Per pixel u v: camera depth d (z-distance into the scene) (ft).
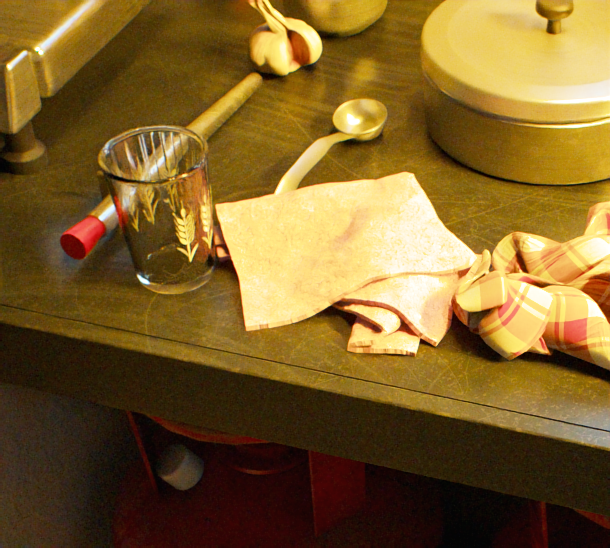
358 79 3.826
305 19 3.912
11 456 4.067
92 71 3.848
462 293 3.006
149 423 4.858
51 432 4.252
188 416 3.119
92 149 3.573
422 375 2.968
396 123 3.669
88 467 4.516
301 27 3.763
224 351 3.022
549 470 2.904
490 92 3.332
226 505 4.084
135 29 4.016
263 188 3.455
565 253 3.060
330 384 2.945
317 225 3.180
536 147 3.390
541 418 2.877
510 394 2.928
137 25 4.033
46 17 3.416
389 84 3.809
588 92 3.328
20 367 3.173
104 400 3.166
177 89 3.783
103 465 4.608
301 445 3.075
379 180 3.221
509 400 2.915
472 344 3.041
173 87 3.791
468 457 2.948
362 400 2.924
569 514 4.080
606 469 2.854
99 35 3.540
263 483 4.095
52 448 4.277
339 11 3.880
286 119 3.680
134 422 3.936
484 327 2.955
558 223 3.359
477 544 6.254
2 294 3.152
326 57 3.910
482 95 3.342
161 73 3.843
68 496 4.432
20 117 3.335
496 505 6.108
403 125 3.663
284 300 3.116
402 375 2.968
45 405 4.186
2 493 4.063
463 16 3.589
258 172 3.504
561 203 3.418
